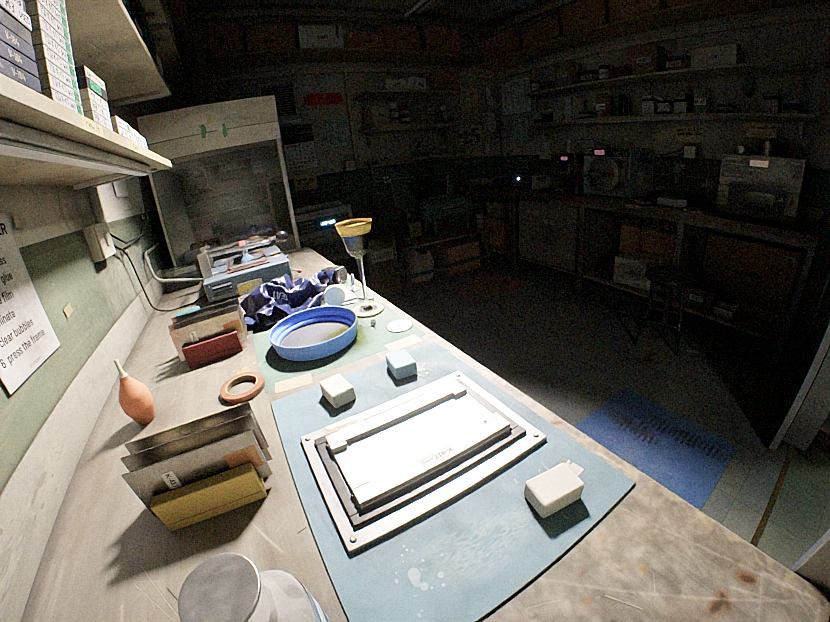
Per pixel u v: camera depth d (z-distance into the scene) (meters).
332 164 2.791
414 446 0.374
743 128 1.595
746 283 1.808
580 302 2.483
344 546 0.276
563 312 2.363
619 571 0.222
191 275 1.158
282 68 2.296
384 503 0.309
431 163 3.267
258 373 0.555
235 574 0.148
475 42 3.027
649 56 1.801
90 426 0.431
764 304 1.727
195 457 0.296
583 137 2.708
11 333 0.301
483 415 0.409
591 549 0.247
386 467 0.348
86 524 0.276
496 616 0.210
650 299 1.741
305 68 2.384
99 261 0.643
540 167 3.257
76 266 0.527
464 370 0.525
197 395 0.520
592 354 1.843
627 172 2.074
